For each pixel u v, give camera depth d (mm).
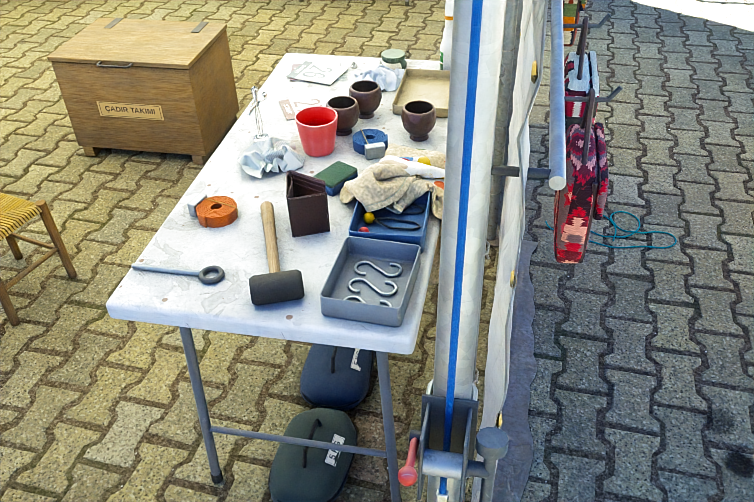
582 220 1103
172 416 2100
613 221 2783
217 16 4659
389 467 1728
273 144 1821
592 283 2509
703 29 4262
